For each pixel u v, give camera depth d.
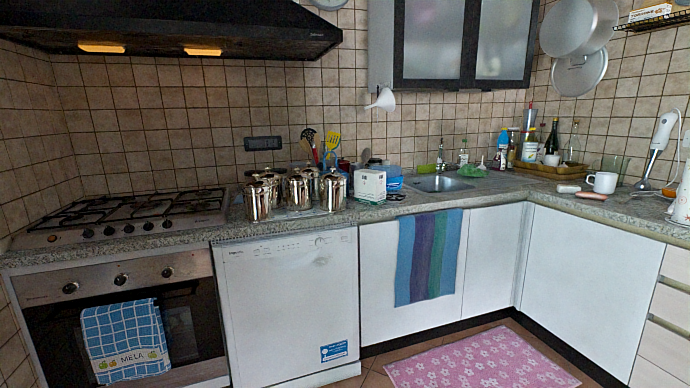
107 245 1.026
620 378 1.284
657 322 1.180
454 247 1.531
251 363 1.306
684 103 1.426
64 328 1.062
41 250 0.998
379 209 1.331
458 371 1.526
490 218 1.571
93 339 1.042
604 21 1.588
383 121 1.919
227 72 1.576
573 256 1.421
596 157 1.809
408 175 2.006
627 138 1.655
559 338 1.608
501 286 1.722
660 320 1.170
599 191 1.472
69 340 1.076
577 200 1.388
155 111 1.517
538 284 1.616
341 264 1.329
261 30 1.138
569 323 1.474
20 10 0.922
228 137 1.653
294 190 1.292
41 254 0.971
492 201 1.610
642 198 1.393
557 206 1.518
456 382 1.464
